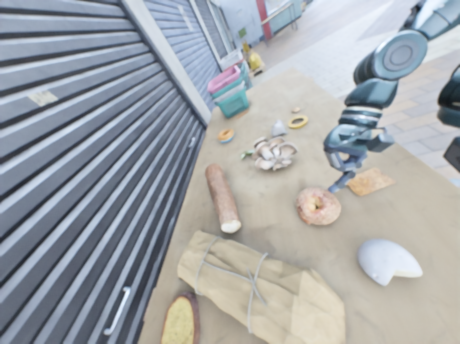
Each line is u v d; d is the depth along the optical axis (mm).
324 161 417
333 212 297
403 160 324
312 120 559
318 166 416
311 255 291
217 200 426
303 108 641
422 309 197
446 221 237
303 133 535
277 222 367
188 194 628
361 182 331
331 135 278
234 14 7591
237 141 726
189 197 611
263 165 481
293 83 858
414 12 207
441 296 196
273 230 358
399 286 217
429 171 289
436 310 191
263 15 6767
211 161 719
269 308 215
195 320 299
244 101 904
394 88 223
